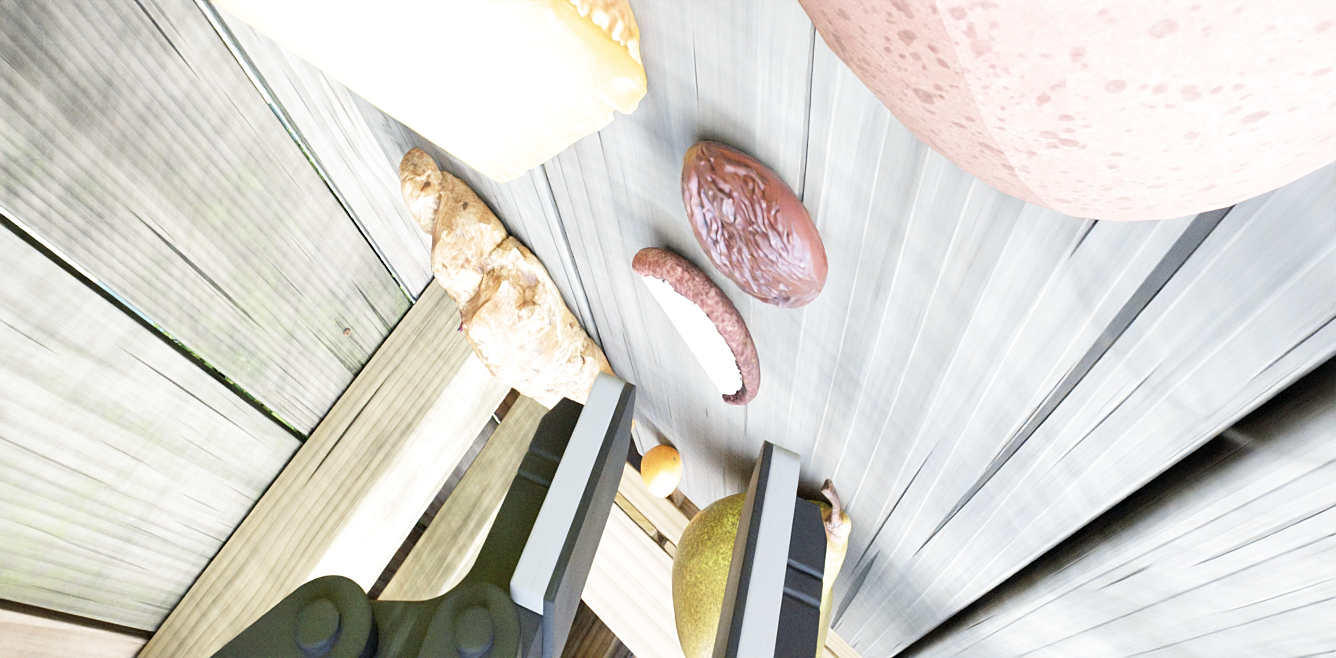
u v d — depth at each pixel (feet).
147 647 1.501
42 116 0.974
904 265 0.472
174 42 1.075
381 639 0.280
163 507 1.410
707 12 0.442
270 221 1.345
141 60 1.048
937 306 0.477
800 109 0.442
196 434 1.404
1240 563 0.434
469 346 1.711
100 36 0.992
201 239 1.243
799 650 0.309
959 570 0.748
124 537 1.363
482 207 1.037
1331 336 0.302
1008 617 0.736
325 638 0.256
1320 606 0.410
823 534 0.349
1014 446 0.523
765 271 0.505
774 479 0.347
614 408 0.356
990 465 0.564
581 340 1.119
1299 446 0.351
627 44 0.486
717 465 1.159
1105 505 0.502
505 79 0.622
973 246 0.415
